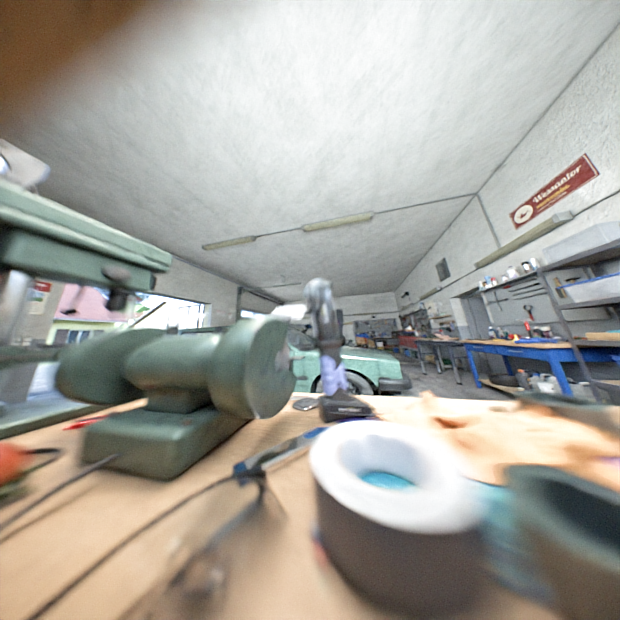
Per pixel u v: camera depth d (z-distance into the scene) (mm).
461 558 93
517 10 1164
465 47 1308
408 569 92
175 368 240
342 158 2094
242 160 2072
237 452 228
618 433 221
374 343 8516
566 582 87
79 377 257
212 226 3252
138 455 194
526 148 1932
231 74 1397
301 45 1270
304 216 3076
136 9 76
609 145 1350
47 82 96
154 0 74
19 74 93
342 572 105
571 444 170
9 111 107
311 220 3189
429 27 1216
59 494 174
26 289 362
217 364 191
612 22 1224
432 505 107
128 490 175
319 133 1827
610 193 1380
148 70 1359
